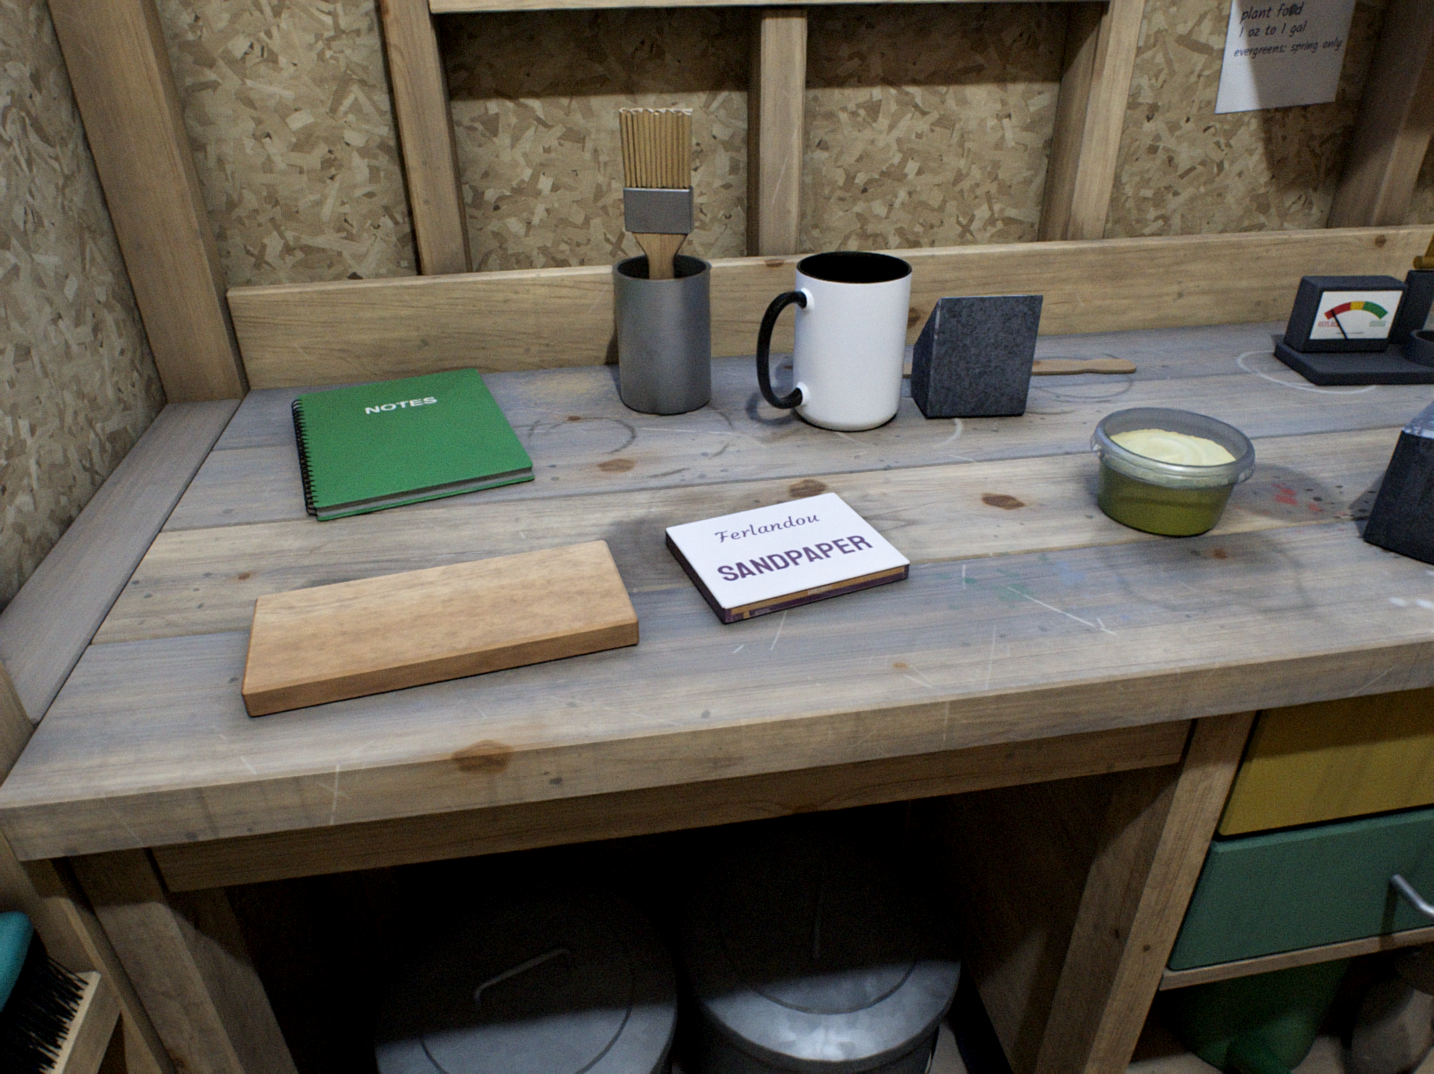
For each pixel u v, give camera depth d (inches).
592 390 33.35
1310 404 31.70
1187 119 37.67
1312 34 36.69
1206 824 24.75
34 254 25.35
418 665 19.68
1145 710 20.60
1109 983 28.18
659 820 21.86
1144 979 27.90
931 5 34.22
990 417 31.05
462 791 18.74
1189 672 20.24
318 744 18.54
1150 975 27.85
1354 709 23.44
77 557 24.45
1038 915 34.93
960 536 24.81
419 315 33.59
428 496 26.81
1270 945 28.09
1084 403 31.93
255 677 19.16
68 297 26.97
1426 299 33.99
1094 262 36.51
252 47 31.63
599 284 34.04
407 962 37.64
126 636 21.56
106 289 29.33
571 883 40.88
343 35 31.88
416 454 28.18
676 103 34.55
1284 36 36.57
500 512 26.16
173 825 18.07
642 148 28.13
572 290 33.99
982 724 20.03
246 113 32.57
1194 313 38.24
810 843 42.00
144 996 21.88
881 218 37.78
